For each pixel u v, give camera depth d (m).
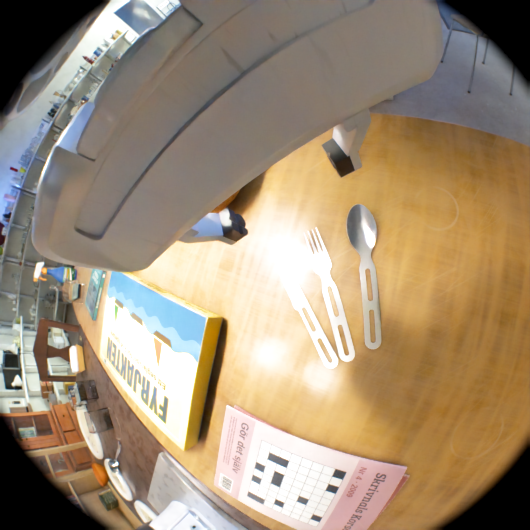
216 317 0.312
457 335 0.187
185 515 0.250
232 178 0.080
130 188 0.069
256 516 0.224
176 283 0.401
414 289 0.223
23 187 1.882
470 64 0.760
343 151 0.100
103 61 2.145
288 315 0.288
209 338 0.303
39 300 2.440
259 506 0.222
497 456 0.109
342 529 0.159
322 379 0.249
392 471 0.169
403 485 0.159
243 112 0.056
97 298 0.572
